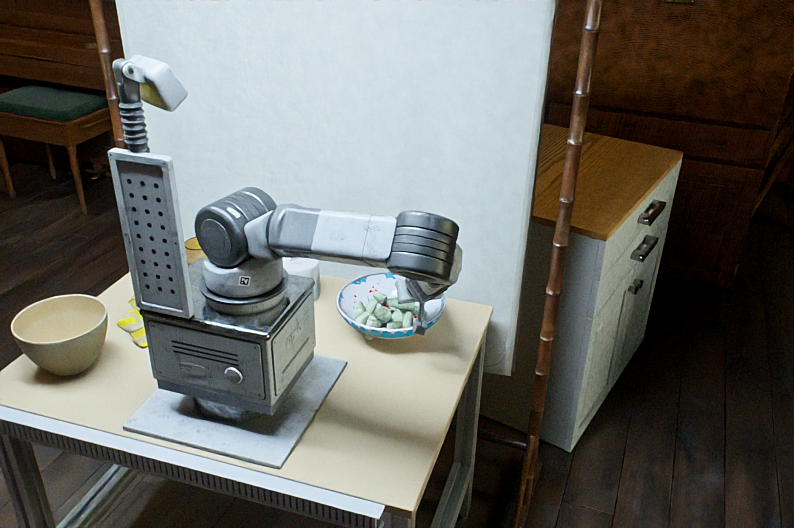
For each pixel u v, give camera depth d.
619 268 2.250
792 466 2.374
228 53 1.821
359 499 1.298
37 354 1.490
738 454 2.414
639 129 2.949
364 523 1.287
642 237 2.402
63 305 1.630
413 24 1.624
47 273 3.312
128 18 1.883
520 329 2.307
